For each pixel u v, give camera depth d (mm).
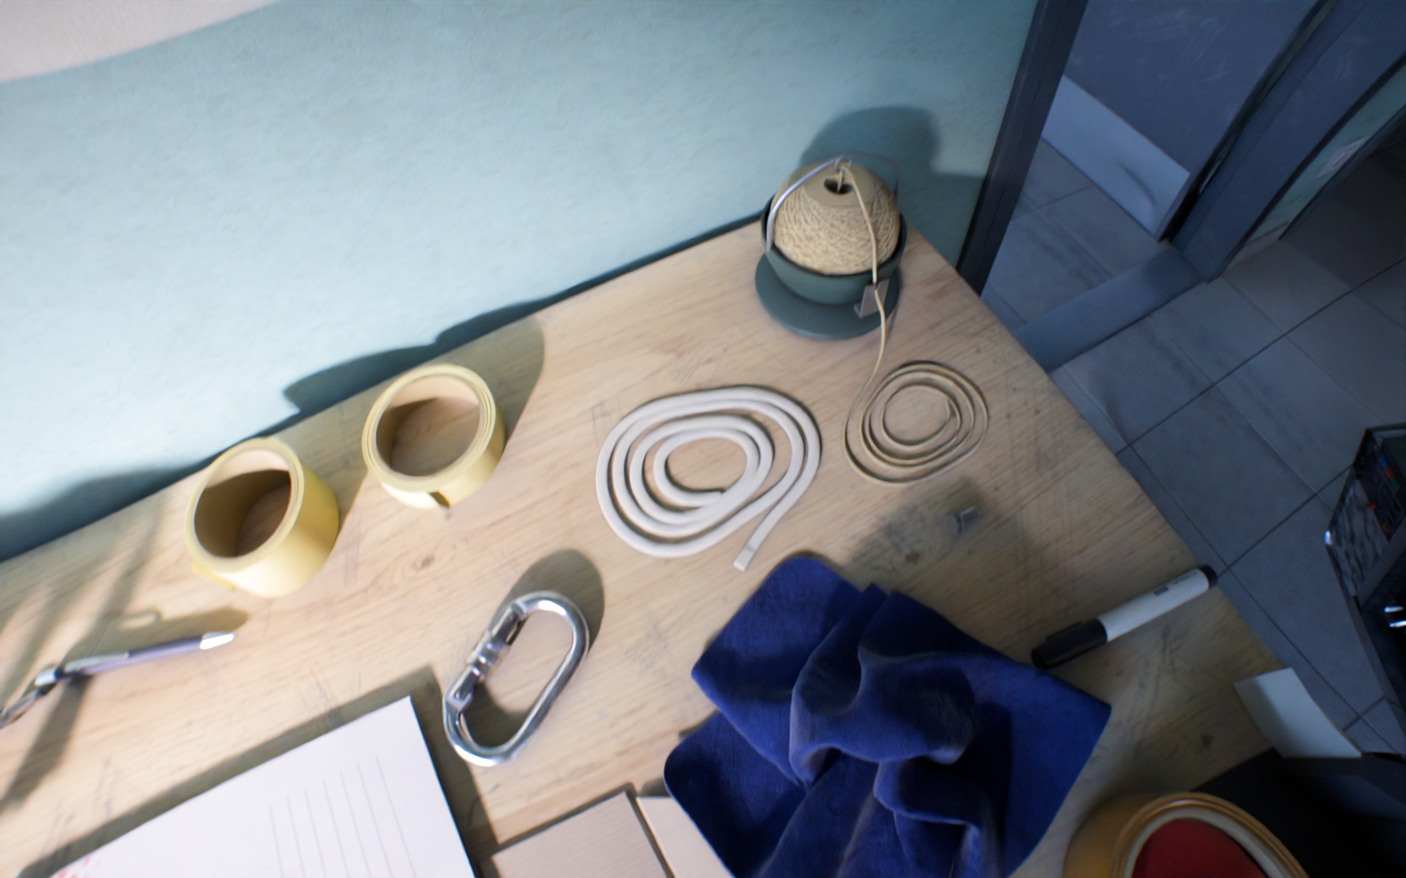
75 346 355
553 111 413
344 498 441
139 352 380
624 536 418
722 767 345
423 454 457
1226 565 1118
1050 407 455
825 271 445
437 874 311
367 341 479
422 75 352
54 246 311
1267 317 1416
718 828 322
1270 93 1166
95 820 334
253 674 377
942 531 413
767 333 497
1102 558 396
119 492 452
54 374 360
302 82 319
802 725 319
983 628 379
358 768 340
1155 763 330
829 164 416
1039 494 422
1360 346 1361
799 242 438
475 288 495
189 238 347
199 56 283
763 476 436
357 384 505
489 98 384
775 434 454
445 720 351
